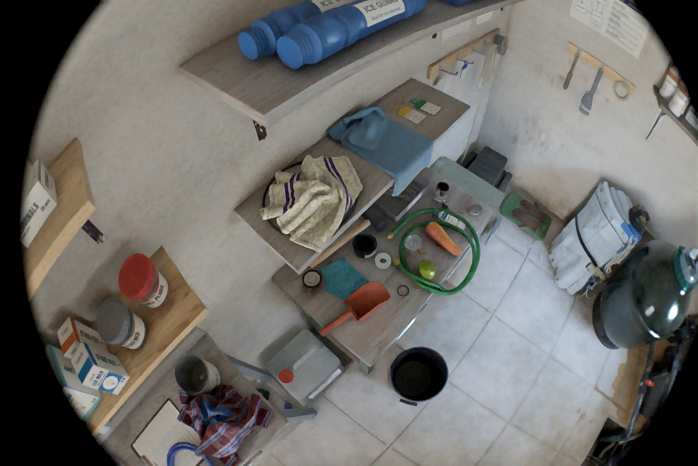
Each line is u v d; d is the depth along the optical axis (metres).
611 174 1.590
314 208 0.691
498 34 1.344
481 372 1.612
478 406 1.501
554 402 1.453
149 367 0.446
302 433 1.432
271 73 0.358
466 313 1.813
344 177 0.763
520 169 2.191
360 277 1.055
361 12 0.356
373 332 0.970
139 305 0.511
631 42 0.935
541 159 1.986
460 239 1.147
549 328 1.725
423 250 1.124
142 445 0.616
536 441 1.327
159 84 0.395
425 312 1.825
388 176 0.783
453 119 0.908
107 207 0.423
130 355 0.451
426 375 1.617
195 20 0.371
